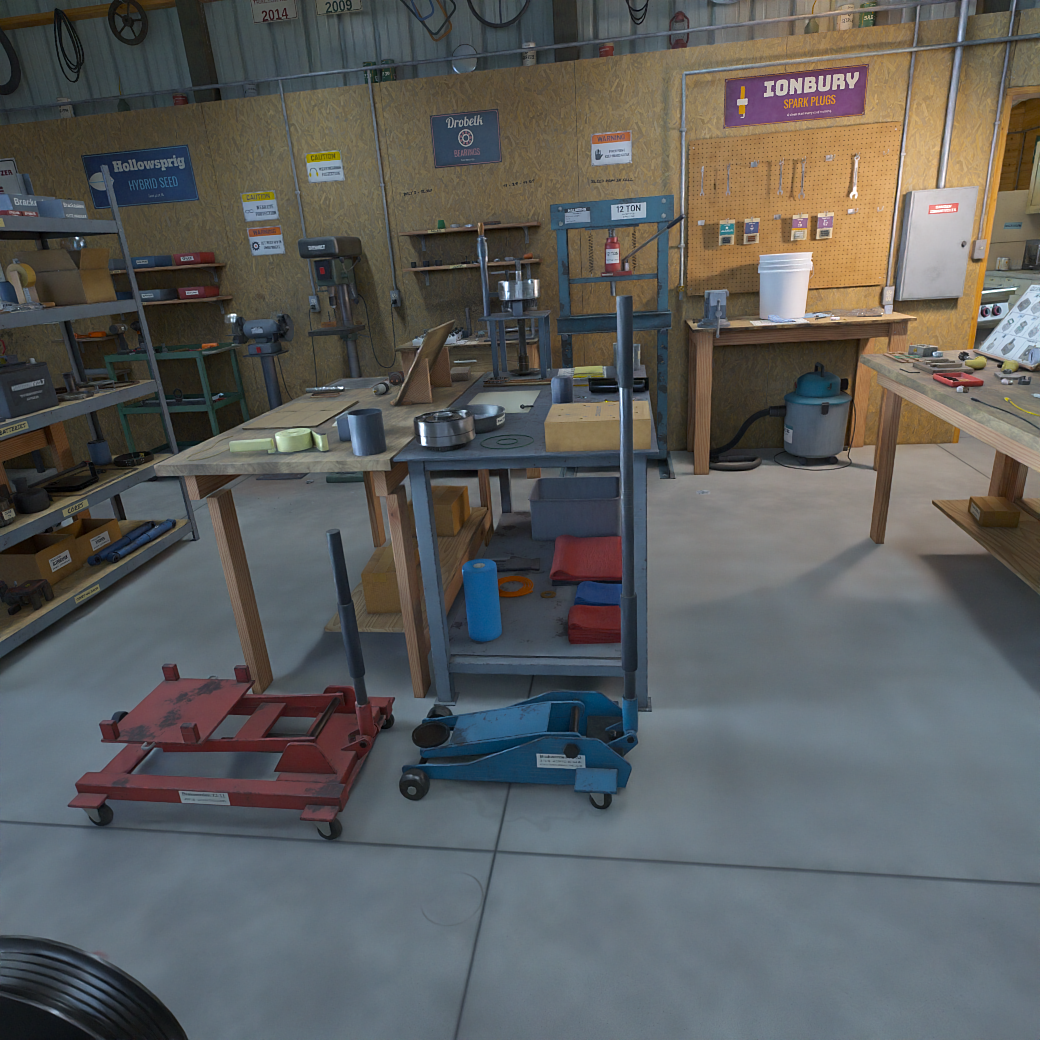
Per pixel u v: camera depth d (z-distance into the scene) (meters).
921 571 3.010
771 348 4.653
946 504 3.122
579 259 4.620
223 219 4.846
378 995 1.430
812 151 4.200
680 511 3.869
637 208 4.107
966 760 1.940
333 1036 1.360
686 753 2.042
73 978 0.310
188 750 1.957
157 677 2.627
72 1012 0.301
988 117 4.039
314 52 4.522
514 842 1.777
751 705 2.231
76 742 2.288
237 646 2.804
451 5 4.325
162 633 2.949
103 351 5.324
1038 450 1.791
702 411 4.301
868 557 3.172
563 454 1.950
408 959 1.500
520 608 2.604
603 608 2.463
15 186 4.963
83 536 3.416
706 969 1.435
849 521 3.576
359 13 4.409
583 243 4.581
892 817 1.770
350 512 4.226
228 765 2.130
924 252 4.238
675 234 4.486
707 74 4.153
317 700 2.084
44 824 1.949
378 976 1.468
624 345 1.563
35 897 1.718
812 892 1.585
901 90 4.050
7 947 0.320
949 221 4.162
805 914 1.535
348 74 4.555
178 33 4.592
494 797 1.929
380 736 2.211
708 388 4.247
